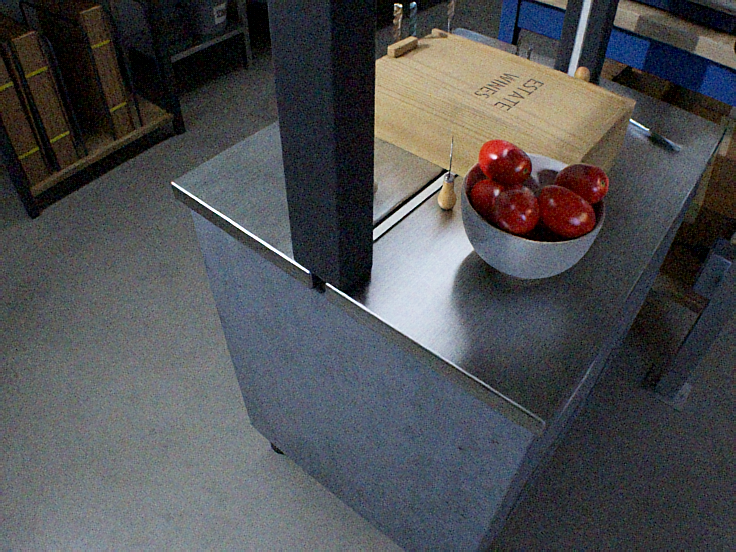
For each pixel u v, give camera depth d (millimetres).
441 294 637
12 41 1578
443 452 712
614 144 761
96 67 1857
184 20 2599
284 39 463
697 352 1267
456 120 739
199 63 2745
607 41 971
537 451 703
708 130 909
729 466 1266
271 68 2685
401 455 801
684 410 1382
